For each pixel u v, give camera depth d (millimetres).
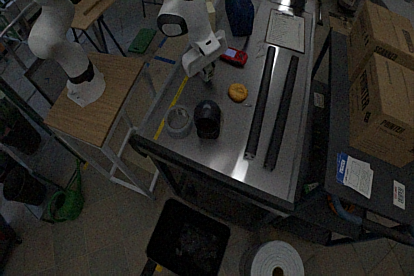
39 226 1414
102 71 946
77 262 1301
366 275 1176
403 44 625
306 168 1026
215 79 886
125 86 890
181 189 1433
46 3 493
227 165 710
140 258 1324
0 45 2464
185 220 1385
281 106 760
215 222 970
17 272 1237
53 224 1424
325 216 909
